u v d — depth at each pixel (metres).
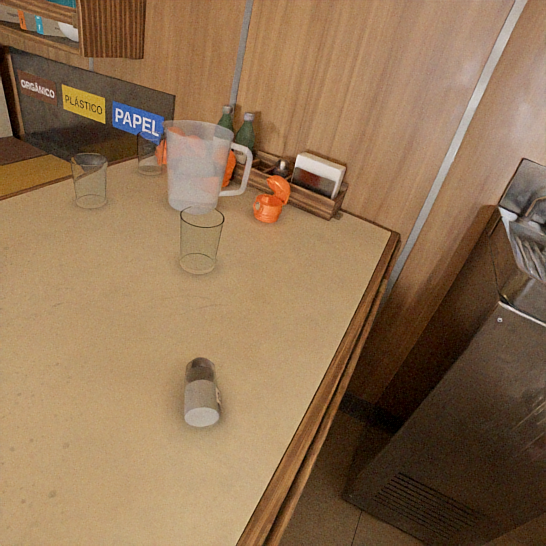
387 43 0.726
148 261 0.586
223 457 0.354
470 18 0.640
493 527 0.772
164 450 0.344
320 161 0.846
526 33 0.614
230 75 0.916
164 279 0.559
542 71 0.629
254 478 0.343
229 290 0.575
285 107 0.897
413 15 0.679
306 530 0.942
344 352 0.521
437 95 0.734
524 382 0.571
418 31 0.690
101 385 0.384
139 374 0.410
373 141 0.844
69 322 0.443
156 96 1.029
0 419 0.322
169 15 0.902
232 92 0.935
